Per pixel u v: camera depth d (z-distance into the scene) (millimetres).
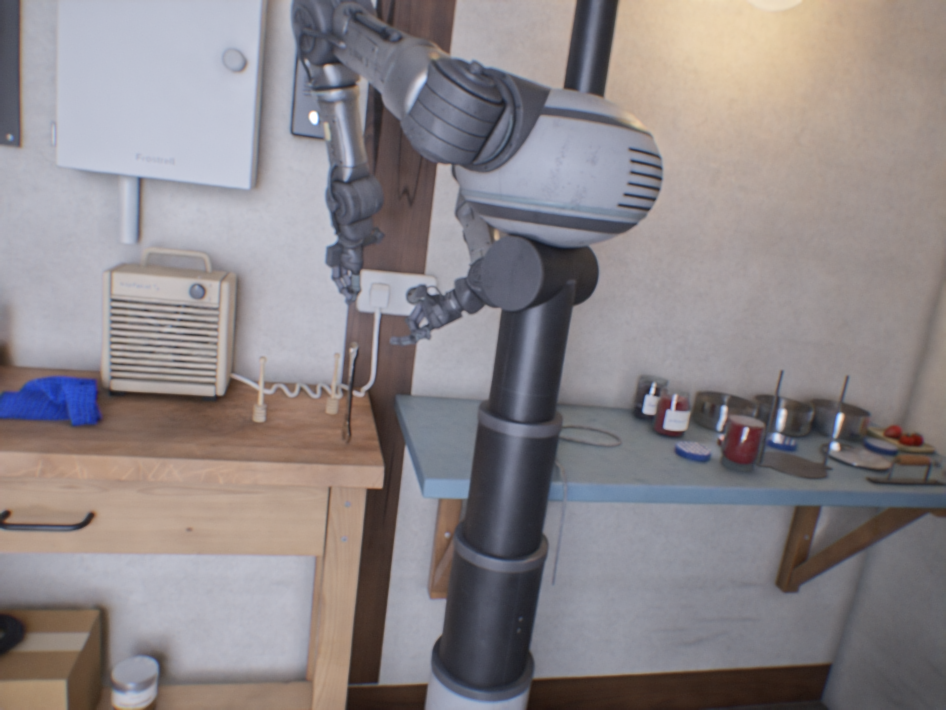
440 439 1215
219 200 1271
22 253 1220
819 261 1583
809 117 1487
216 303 1172
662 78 1395
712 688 1840
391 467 1477
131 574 1412
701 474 1216
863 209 1574
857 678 1833
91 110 1092
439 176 1347
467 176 808
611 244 1461
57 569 1375
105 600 1413
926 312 1686
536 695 1716
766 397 1619
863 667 1817
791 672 1891
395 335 1406
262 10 1136
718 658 1820
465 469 1100
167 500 1008
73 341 1276
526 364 874
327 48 809
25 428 1000
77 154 1103
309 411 1235
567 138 738
